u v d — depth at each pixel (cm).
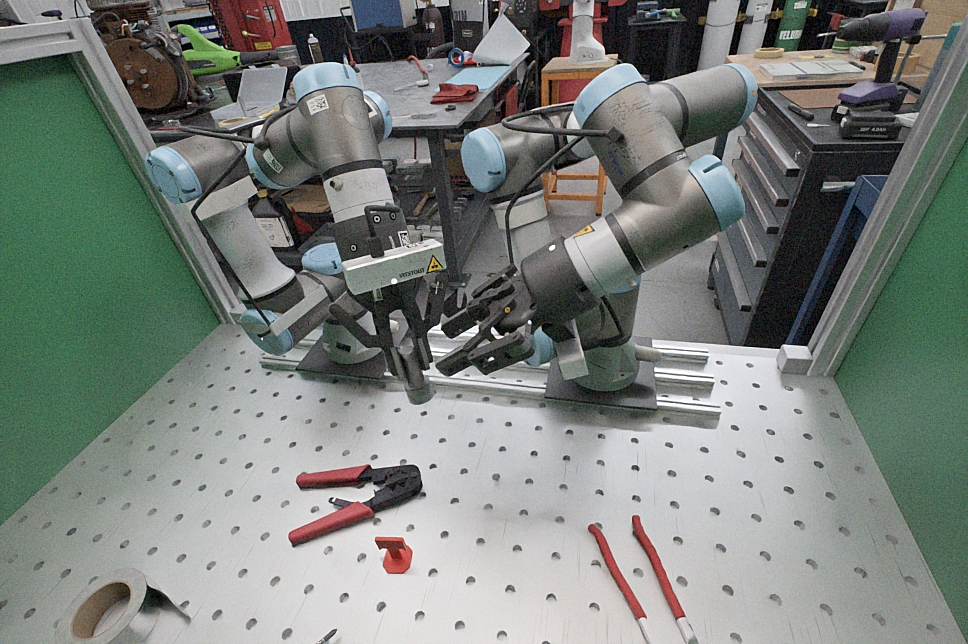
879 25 107.6
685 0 386.8
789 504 60.0
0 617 57.7
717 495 61.9
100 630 55.4
